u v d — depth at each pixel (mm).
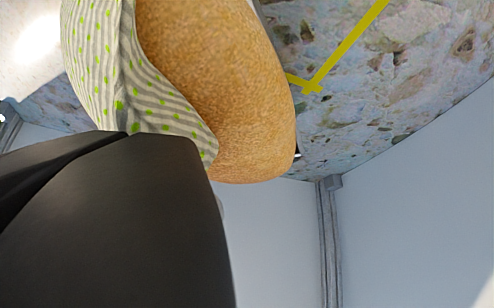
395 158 373
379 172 408
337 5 161
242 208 465
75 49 62
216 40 73
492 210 162
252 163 148
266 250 435
